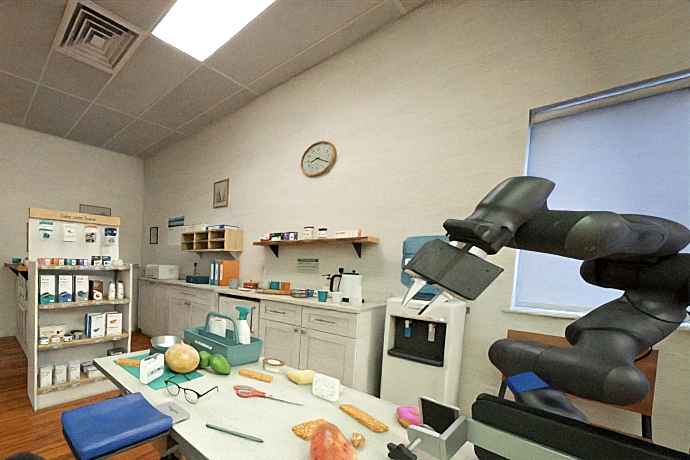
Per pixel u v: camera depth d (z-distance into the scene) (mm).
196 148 3941
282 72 2692
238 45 2372
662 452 430
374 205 2202
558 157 1558
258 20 2122
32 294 2159
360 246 2265
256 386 990
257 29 2204
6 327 4043
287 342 2214
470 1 1775
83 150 4499
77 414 702
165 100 3217
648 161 1351
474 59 1762
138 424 663
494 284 1698
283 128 2842
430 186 1933
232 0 1959
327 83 2489
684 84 1264
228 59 2539
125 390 956
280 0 1951
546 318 1544
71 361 2325
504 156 1664
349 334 1844
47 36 2332
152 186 4904
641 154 1365
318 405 869
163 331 3839
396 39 2084
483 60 1731
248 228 3205
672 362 1267
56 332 2326
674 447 1264
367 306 1915
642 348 665
